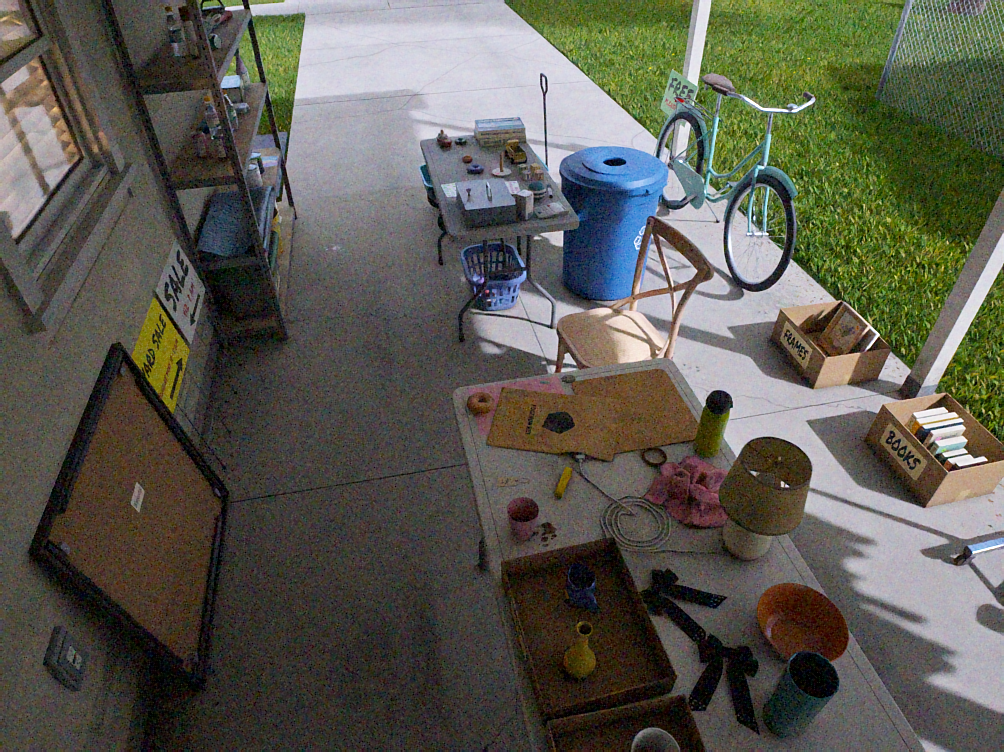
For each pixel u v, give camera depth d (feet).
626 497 5.632
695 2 14.502
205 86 8.653
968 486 8.280
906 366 10.636
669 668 4.273
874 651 6.941
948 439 8.412
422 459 9.254
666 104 16.355
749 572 5.035
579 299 12.317
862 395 10.112
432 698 6.675
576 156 11.528
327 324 11.839
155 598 6.460
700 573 5.039
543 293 11.067
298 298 12.522
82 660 5.325
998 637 7.007
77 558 5.456
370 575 7.815
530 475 5.846
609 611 4.789
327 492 8.816
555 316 11.456
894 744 4.035
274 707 6.619
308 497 8.754
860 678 4.370
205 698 6.693
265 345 11.386
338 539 8.223
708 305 12.093
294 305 12.338
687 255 8.195
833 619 4.535
